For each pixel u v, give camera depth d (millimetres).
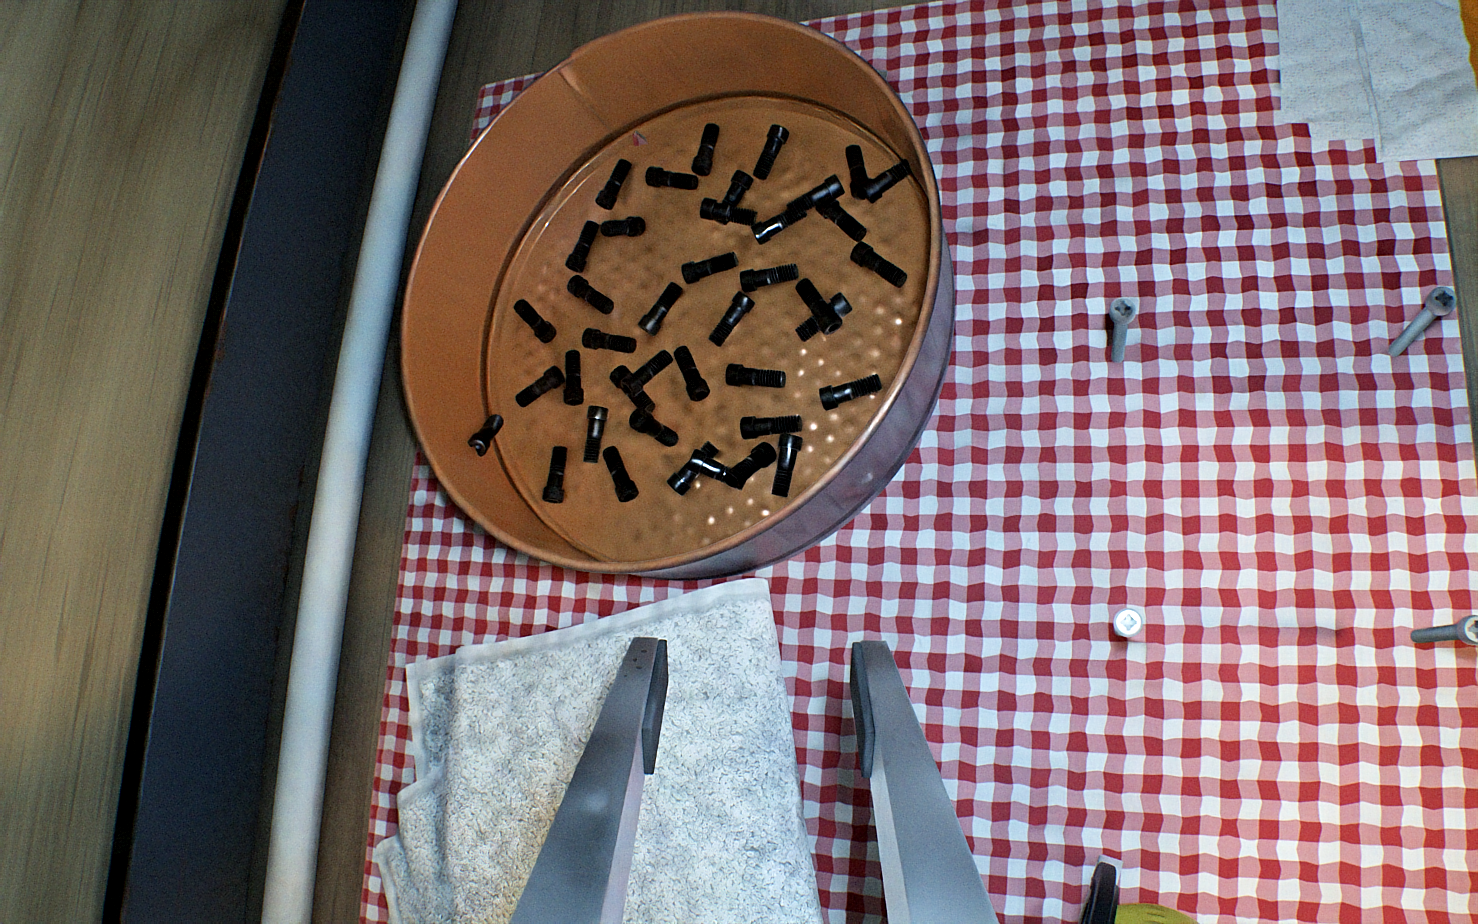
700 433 418
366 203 539
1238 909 301
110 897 1248
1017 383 375
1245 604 325
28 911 352
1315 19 361
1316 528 322
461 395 434
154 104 415
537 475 443
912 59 429
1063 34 404
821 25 452
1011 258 389
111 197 396
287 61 486
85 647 383
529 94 416
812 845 360
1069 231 382
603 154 469
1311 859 297
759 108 448
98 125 388
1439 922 278
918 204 407
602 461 432
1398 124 338
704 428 418
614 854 140
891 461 364
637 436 428
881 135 405
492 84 524
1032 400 372
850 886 351
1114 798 325
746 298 414
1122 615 274
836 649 376
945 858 138
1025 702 345
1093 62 395
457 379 435
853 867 353
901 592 372
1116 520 349
